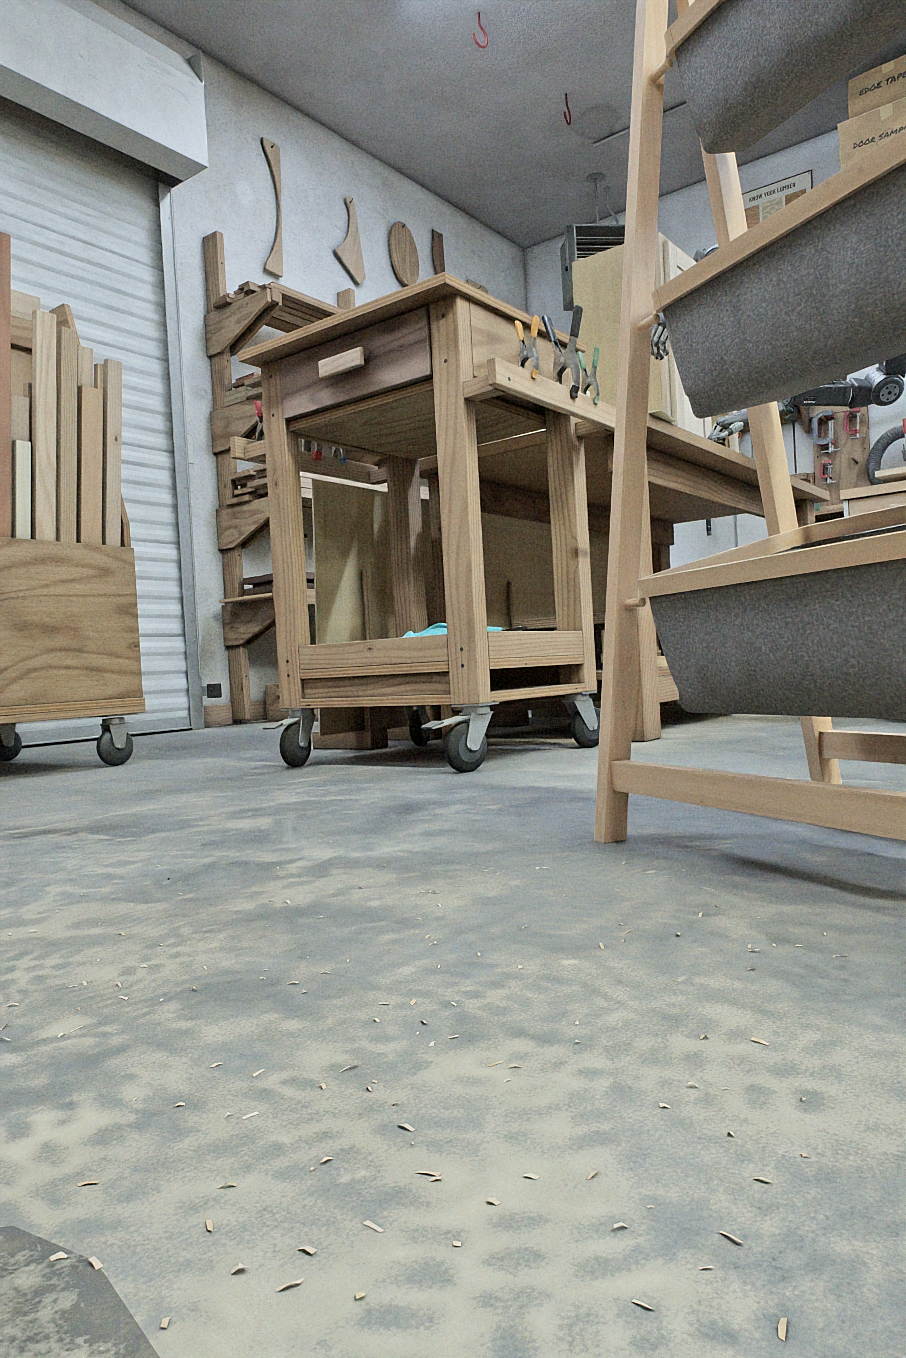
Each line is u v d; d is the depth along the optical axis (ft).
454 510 5.279
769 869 2.562
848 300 2.406
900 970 1.717
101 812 4.479
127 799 4.933
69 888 2.816
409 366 5.415
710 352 2.873
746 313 2.712
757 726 7.402
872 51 2.664
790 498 3.335
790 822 3.238
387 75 13.172
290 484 6.131
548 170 15.957
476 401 5.692
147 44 10.733
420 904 2.392
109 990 1.851
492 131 14.698
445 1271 0.932
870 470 14.643
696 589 2.733
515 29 12.364
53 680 6.571
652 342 7.219
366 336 5.610
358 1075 1.397
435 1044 1.497
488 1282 0.912
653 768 2.858
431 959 1.935
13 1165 1.188
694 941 1.958
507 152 15.325
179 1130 1.257
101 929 2.320
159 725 11.259
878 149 2.204
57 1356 0.844
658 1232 0.976
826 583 2.323
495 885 2.553
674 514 10.587
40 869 3.140
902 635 2.161
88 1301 0.917
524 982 1.764
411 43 12.527
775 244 2.561
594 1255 0.945
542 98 13.910
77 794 5.294
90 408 6.783
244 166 12.987
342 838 3.411
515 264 18.662
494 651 5.376
